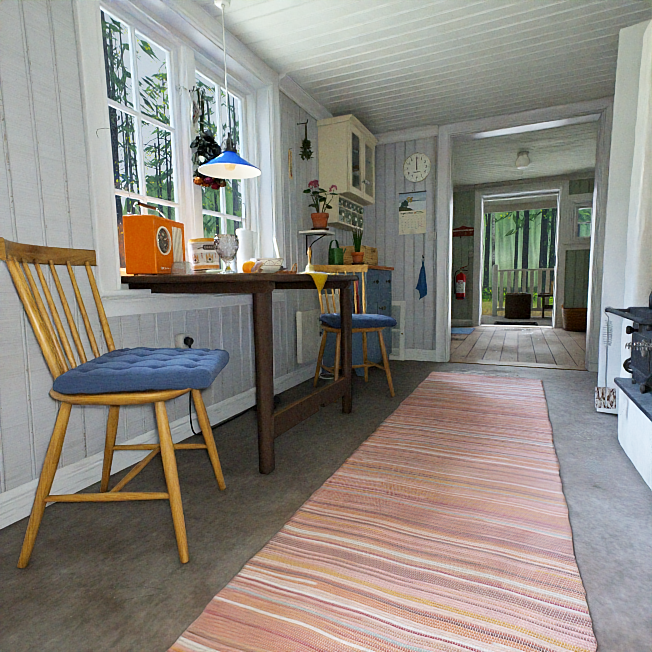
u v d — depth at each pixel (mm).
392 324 2590
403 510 1363
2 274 1321
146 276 1659
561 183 6084
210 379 1130
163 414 1155
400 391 2831
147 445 1491
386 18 2174
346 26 2233
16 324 1359
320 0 2031
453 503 1403
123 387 1102
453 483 1539
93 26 1569
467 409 2405
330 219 3337
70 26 1507
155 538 1251
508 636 893
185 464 1747
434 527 1270
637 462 1657
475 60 2602
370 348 3350
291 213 2952
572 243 6078
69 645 901
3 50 1321
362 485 1530
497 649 863
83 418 1572
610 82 2964
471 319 6736
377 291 3467
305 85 2872
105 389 1099
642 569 1105
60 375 1105
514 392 2755
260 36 2310
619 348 2256
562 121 3363
